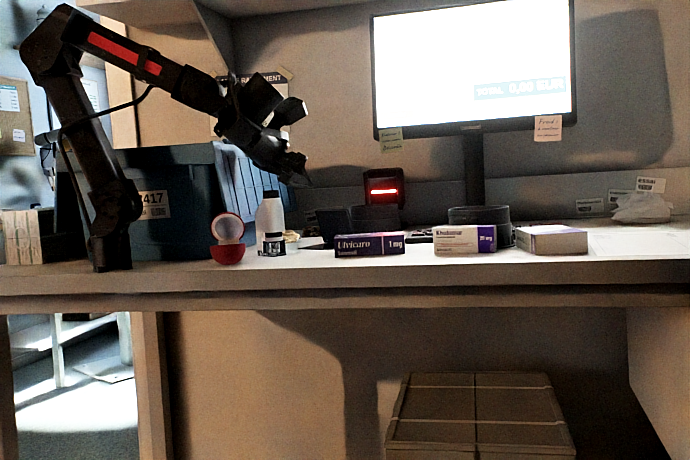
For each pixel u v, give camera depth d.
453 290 1.050
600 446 1.623
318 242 1.400
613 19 1.528
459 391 1.413
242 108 1.129
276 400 1.809
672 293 0.978
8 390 1.284
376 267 1.028
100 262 1.150
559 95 1.397
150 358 1.815
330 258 1.141
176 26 1.774
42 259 1.324
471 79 1.439
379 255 1.140
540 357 1.635
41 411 3.359
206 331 1.839
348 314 1.739
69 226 1.306
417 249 1.187
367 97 1.673
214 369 1.844
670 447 1.165
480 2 1.437
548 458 1.124
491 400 1.351
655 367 1.241
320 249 1.268
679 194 1.508
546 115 1.403
